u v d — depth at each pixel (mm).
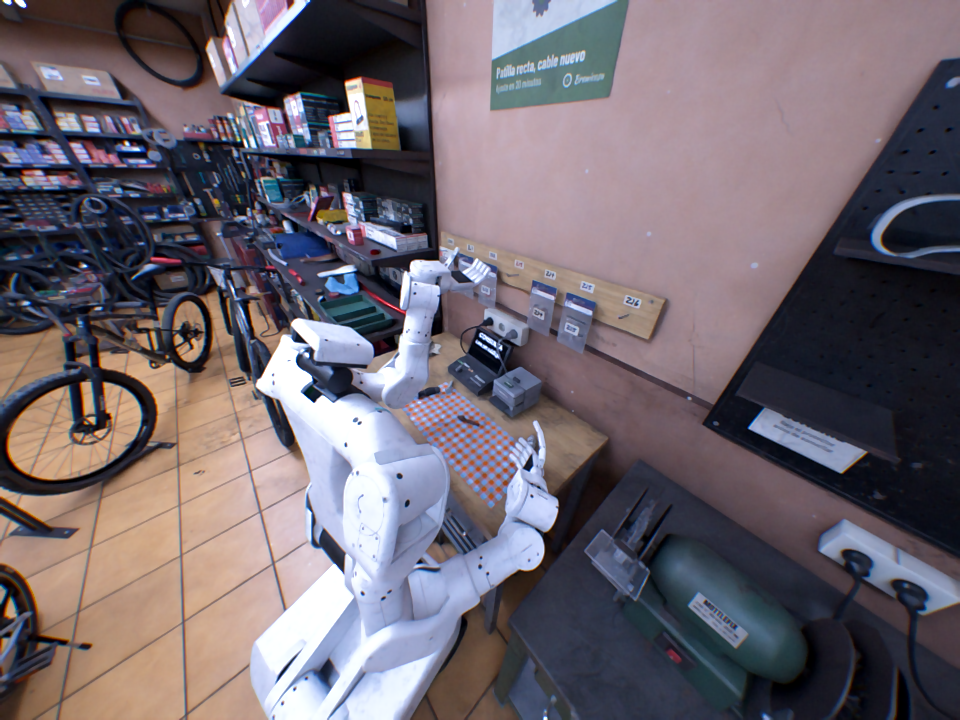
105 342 2885
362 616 460
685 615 515
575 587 667
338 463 525
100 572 1396
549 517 620
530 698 957
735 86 538
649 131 656
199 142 3726
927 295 455
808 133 496
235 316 2320
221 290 2232
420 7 982
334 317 1490
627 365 899
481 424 1069
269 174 3418
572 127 775
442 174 1227
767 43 495
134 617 1267
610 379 962
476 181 1098
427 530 473
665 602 577
